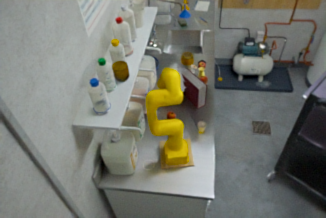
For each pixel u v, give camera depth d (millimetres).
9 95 755
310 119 1982
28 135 851
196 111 1792
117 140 1359
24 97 821
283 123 2816
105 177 1486
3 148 744
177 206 1531
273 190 2312
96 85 1069
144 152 1587
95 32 1332
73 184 1190
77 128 1196
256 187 2340
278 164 2205
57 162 1040
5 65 733
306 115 1737
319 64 2872
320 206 2195
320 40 3119
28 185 867
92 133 1371
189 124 1717
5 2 719
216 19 3104
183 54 2140
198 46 2617
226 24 3132
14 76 771
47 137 960
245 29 3146
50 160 989
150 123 1308
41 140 924
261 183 2363
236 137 2724
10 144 771
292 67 3434
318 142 1838
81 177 1270
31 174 879
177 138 1396
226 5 2951
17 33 773
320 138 1860
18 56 783
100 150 1500
